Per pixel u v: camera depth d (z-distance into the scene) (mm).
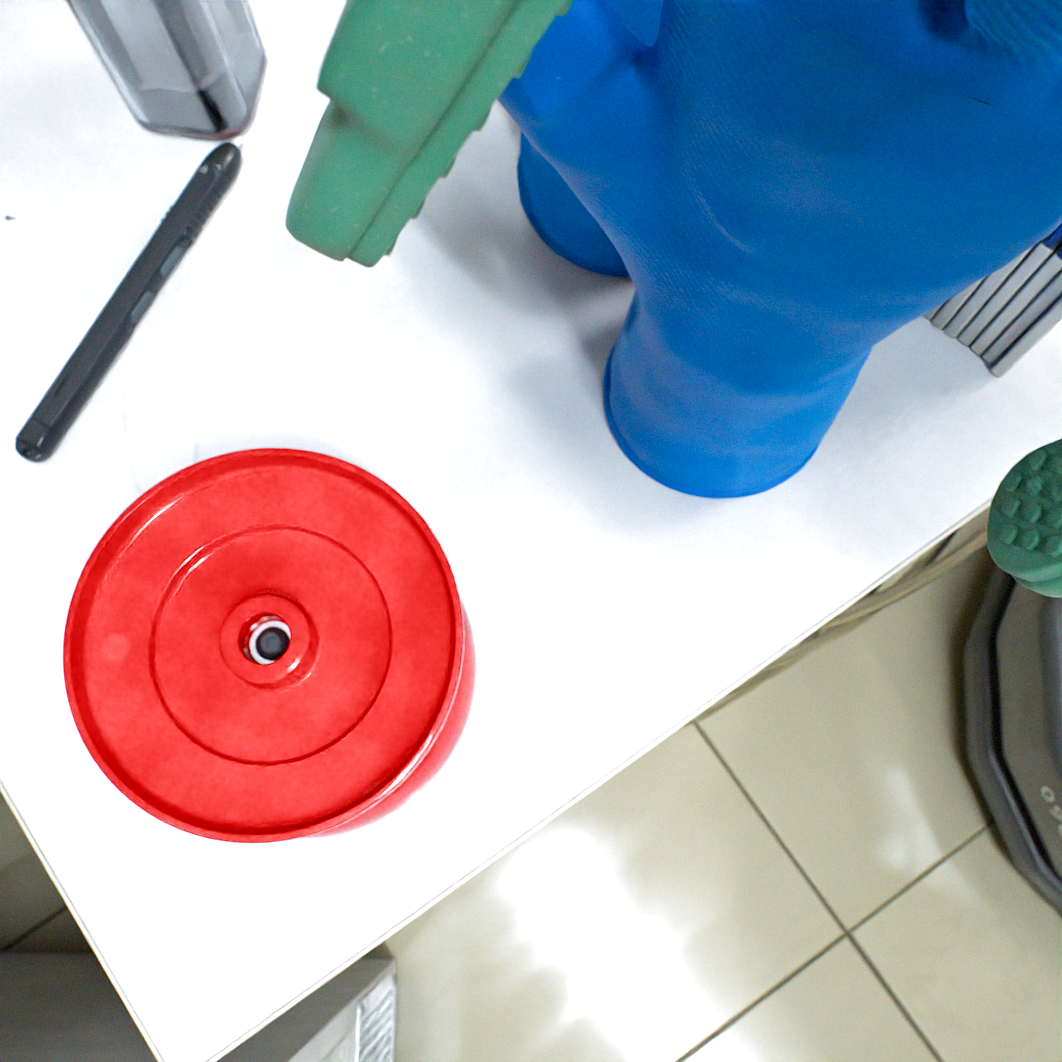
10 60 429
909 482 392
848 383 326
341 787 310
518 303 407
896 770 1195
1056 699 969
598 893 1167
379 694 316
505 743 372
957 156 199
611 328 405
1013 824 1088
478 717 374
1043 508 164
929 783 1192
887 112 196
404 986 1147
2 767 370
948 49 182
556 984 1147
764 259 254
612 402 384
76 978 970
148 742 313
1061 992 1146
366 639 323
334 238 126
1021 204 208
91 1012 808
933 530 388
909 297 252
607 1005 1143
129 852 364
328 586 326
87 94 426
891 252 235
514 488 391
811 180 221
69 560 386
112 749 312
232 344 403
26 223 414
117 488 391
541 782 369
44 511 389
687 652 379
